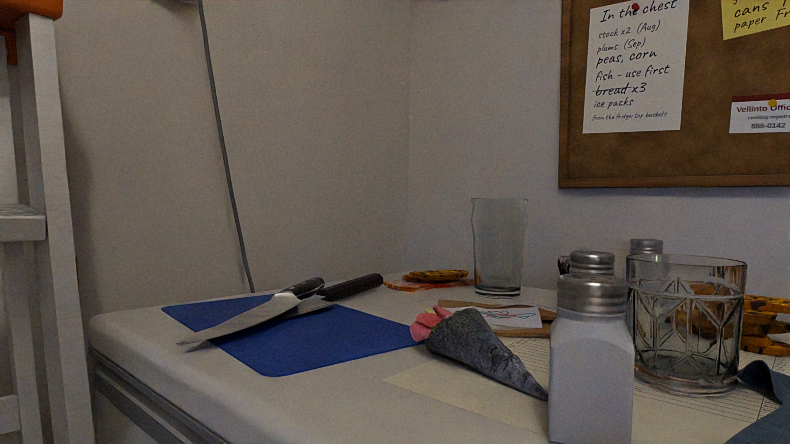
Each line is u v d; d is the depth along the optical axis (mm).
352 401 343
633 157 782
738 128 684
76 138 637
